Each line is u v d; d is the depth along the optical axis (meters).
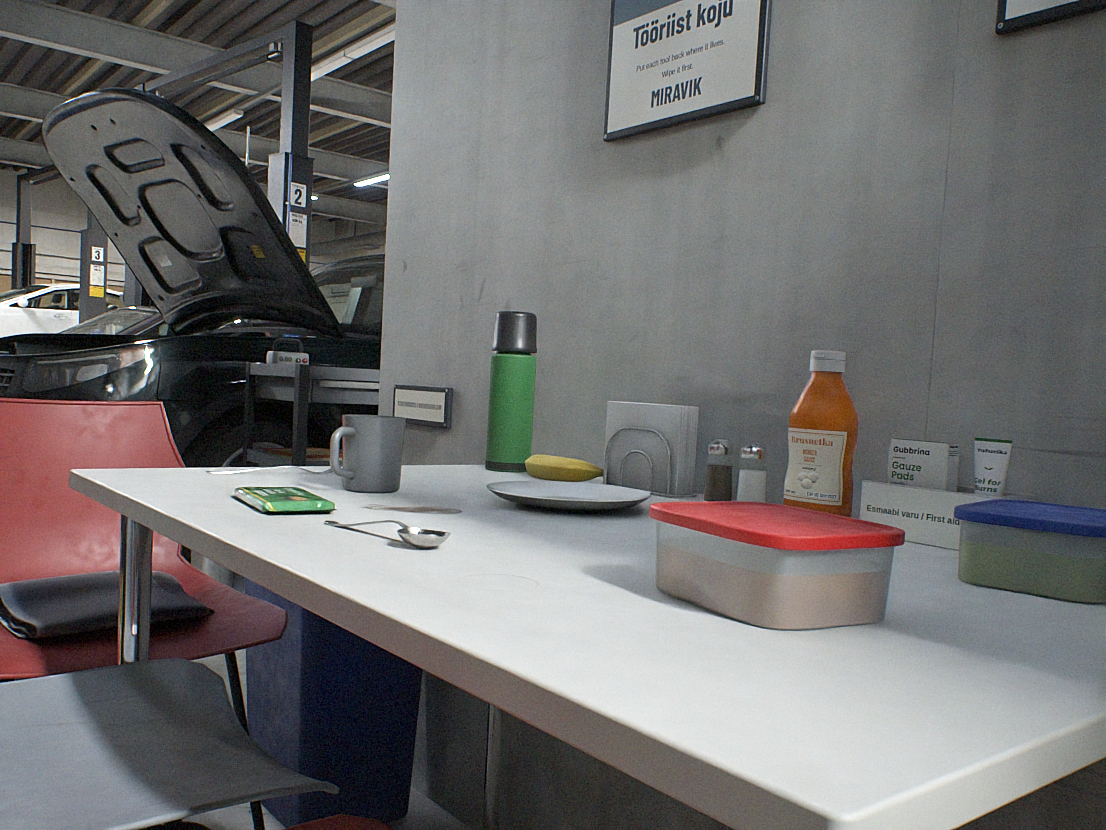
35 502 1.702
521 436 1.563
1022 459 1.033
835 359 1.110
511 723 1.761
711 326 1.383
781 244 1.286
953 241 1.096
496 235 1.805
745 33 1.318
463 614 0.598
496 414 1.562
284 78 8.739
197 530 0.869
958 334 1.090
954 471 1.025
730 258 1.355
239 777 0.959
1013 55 1.043
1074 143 0.993
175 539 0.918
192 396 3.836
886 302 1.162
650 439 1.351
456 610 0.608
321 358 4.285
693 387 1.410
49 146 4.717
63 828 0.832
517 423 1.558
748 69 1.314
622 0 1.514
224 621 1.550
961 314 1.088
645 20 1.473
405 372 2.070
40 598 1.512
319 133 16.185
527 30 1.732
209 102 15.203
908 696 0.480
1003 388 1.050
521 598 0.652
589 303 1.594
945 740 0.420
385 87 13.724
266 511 0.967
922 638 0.601
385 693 1.827
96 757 1.028
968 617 0.669
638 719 0.425
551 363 1.673
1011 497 0.968
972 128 1.078
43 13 10.808
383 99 13.488
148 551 1.262
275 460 3.526
